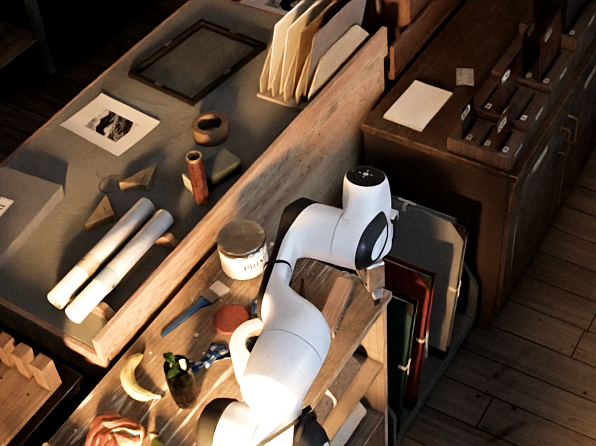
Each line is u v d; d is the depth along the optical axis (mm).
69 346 2468
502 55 3252
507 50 3271
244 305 2493
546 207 3511
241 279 2547
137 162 2916
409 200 3301
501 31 3498
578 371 3341
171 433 2234
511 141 2993
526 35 3092
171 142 2969
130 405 2297
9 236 2681
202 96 3100
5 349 2334
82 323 2488
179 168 2882
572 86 3246
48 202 2773
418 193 3253
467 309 3405
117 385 2341
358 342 2394
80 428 2258
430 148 3077
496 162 2978
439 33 3513
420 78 3330
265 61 3047
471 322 3409
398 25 3434
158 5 5211
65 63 4899
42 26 4651
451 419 3250
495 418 3236
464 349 3453
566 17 3205
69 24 5003
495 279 3314
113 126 3046
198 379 2339
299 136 2914
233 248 2497
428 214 3026
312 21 2886
